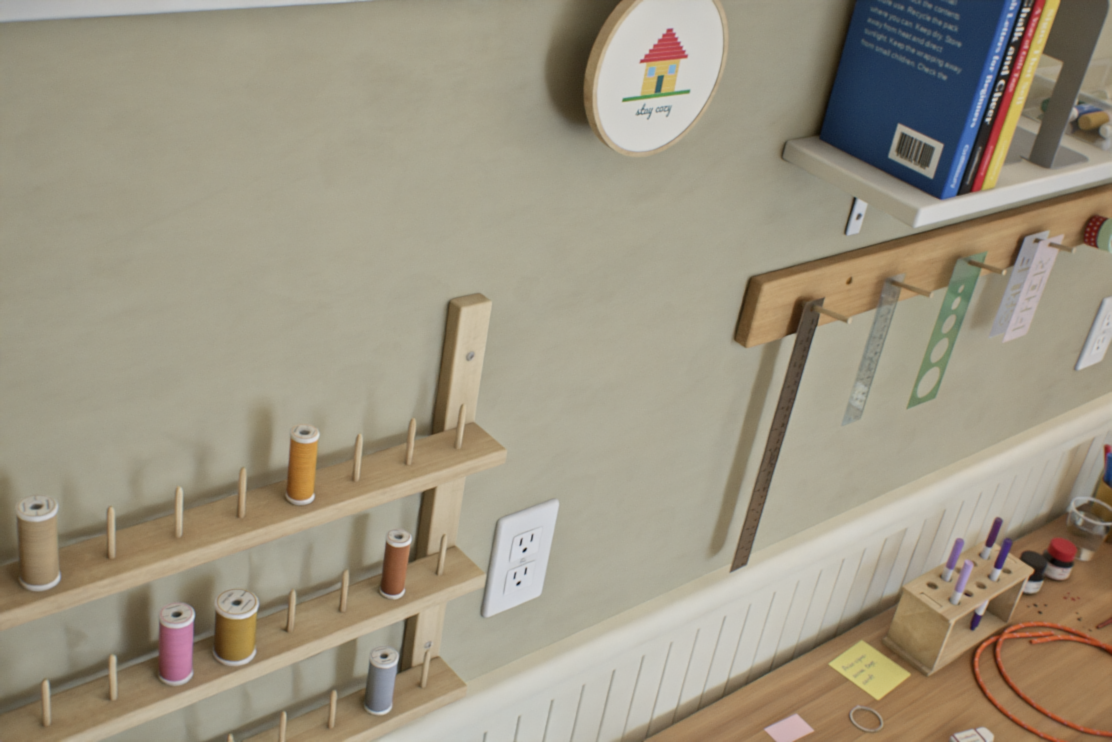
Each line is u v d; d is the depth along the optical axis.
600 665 1.390
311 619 1.021
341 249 0.911
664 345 1.208
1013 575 1.748
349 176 0.885
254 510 0.923
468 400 1.047
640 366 1.200
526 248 1.029
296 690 1.110
